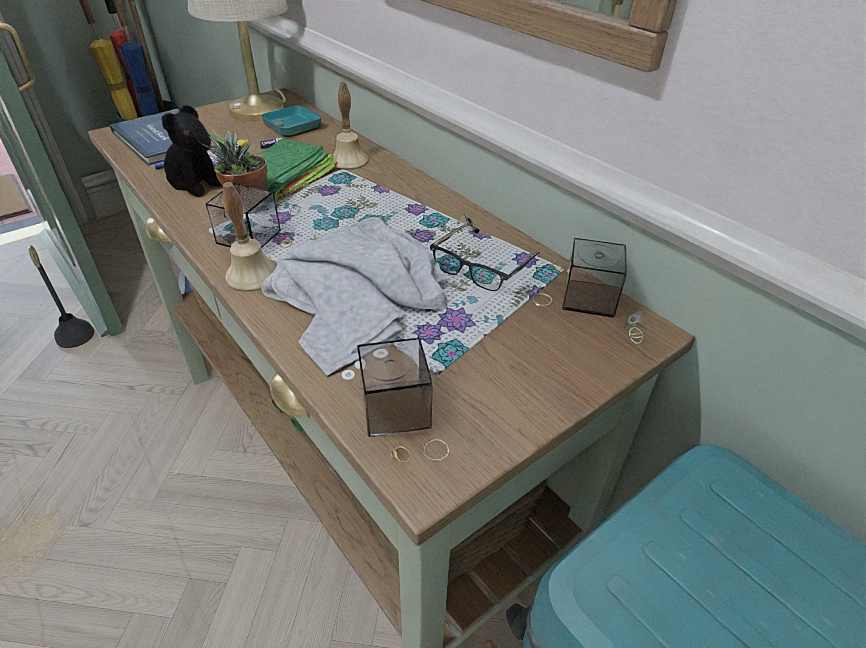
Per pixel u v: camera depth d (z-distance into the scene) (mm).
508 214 1047
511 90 923
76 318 1941
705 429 882
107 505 1494
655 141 758
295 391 749
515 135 939
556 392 737
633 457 1038
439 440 674
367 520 1060
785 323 716
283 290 842
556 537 1112
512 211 1035
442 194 1126
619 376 761
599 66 780
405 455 660
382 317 797
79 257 1768
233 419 1715
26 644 1241
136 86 2110
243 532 1444
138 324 2029
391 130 1241
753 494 715
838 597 620
